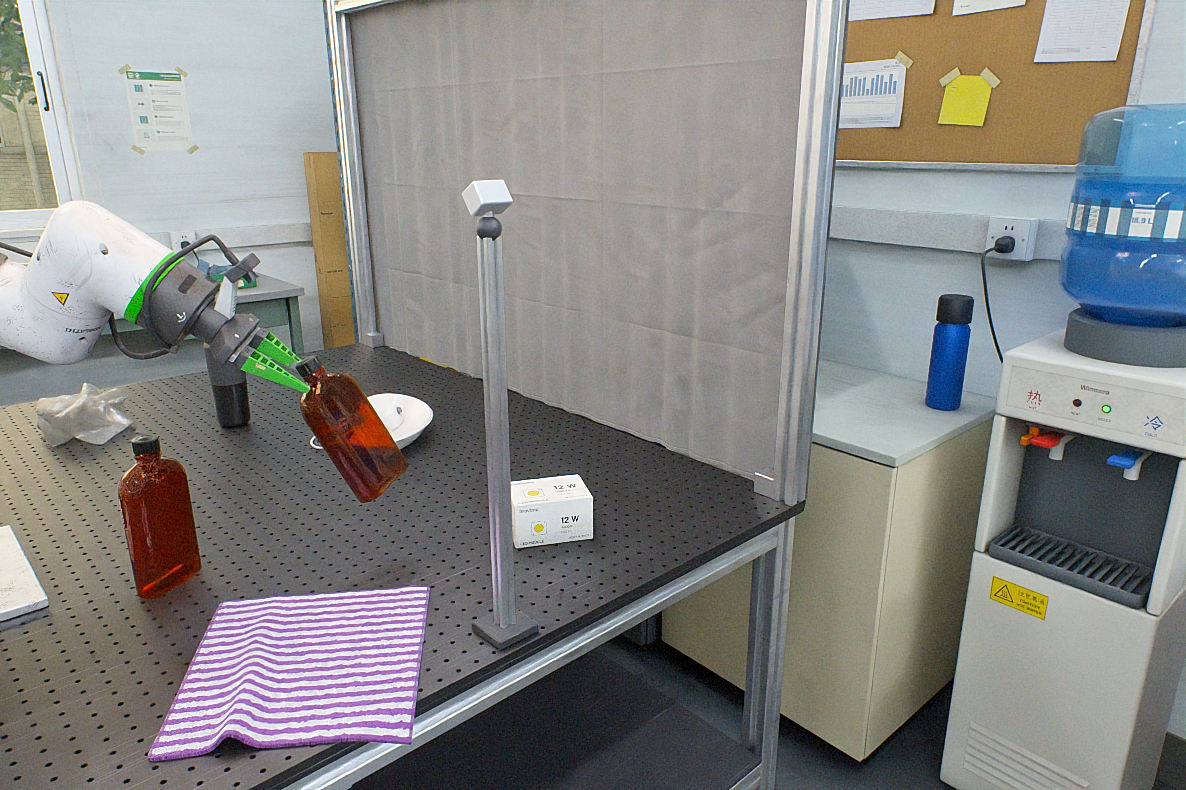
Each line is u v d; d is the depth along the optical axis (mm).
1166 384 1279
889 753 1829
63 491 1418
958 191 1826
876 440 1585
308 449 1598
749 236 1354
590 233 1645
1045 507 1580
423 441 1638
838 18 1141
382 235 2273
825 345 2166
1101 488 1498
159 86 3131
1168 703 1611
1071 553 1520
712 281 1429
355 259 2333
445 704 932
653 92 1442
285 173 3517
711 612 1964
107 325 2693
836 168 2038
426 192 2052
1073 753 1508
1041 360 1410
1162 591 1343
